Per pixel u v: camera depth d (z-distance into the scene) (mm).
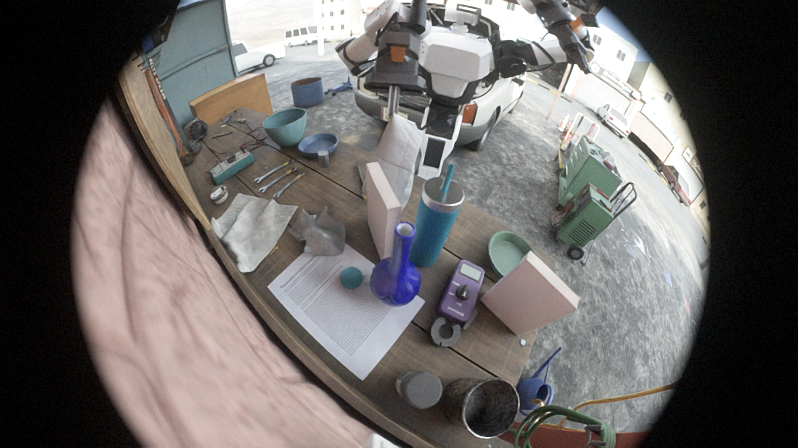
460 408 249
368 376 357
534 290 311
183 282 160
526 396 876
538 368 1085
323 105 3086
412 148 407
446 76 621
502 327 418
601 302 1347
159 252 138
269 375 193
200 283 205
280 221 546
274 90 3908
